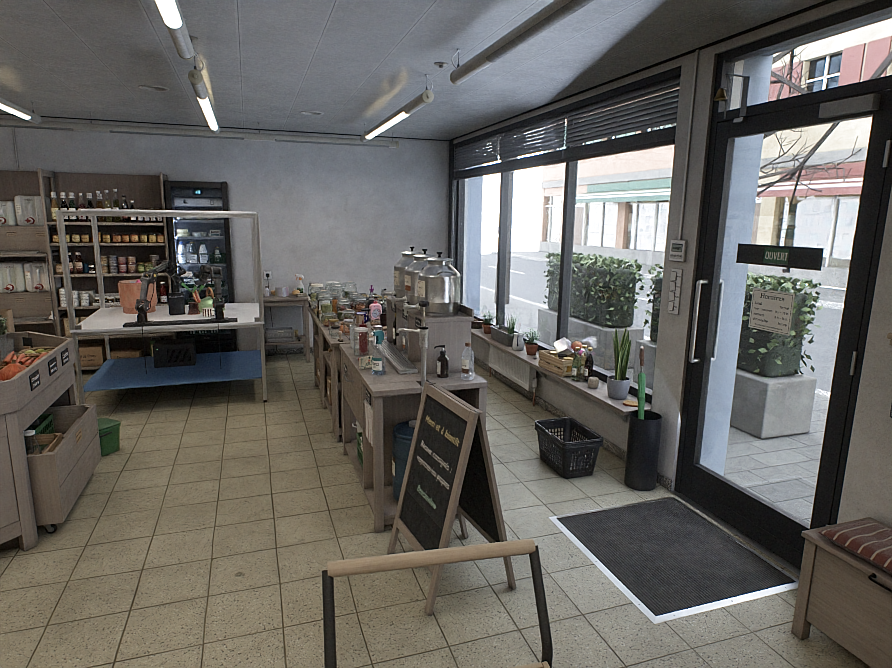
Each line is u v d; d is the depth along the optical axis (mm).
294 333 6683
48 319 5665
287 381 5759
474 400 3173
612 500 3413
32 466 2838
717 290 3187
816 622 2233
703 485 3311
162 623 2334
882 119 2282
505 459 3972
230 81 4068
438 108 4961
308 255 6749
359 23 2804
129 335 5914
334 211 6748
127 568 2692
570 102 4407
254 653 2182
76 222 5574
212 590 2543
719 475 3216
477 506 2684
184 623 2336
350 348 3772
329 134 6567
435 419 2615
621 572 2706
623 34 2912
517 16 2675
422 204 7068
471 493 2705
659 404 3605
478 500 2647
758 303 2907
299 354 6885
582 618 2400
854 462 2439
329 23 2811
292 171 6516
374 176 6818
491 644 2246
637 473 3523
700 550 2896
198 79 3344
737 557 2841
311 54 3356
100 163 5910
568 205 4649
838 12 2425
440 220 7179
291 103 4835
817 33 2558
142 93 4520
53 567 2691
